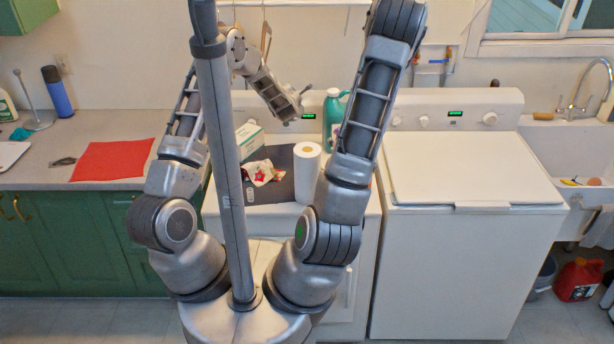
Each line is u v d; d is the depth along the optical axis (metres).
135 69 2.157
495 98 1.996
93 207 1.931
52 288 2.279
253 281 1.041
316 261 0.951
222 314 1.036
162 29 2.035
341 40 2.059
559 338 2.217
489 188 1.684
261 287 1.098
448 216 1.675
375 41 0.851
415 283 1.919
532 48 2.062
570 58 2.102
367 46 0.857
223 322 1.019
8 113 2.165
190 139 1.030
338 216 0.923
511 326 2.108
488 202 1.622
